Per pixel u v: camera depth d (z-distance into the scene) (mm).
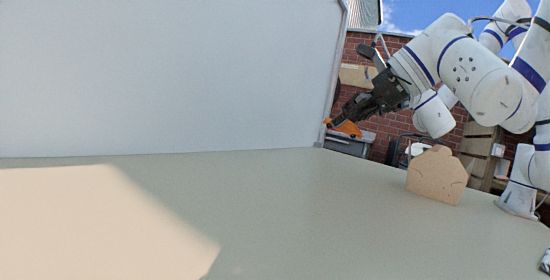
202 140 664
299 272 219
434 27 316
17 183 167
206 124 663
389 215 443
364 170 962
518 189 576
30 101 235
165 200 308
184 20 496
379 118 2280
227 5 597
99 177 304
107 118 398
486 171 1184
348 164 1041
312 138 1438
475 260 260
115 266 149
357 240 313
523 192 551
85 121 353
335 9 1287
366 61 2331
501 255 267
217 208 331
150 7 406
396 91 383
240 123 802
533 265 204
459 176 586
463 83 251
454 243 326
